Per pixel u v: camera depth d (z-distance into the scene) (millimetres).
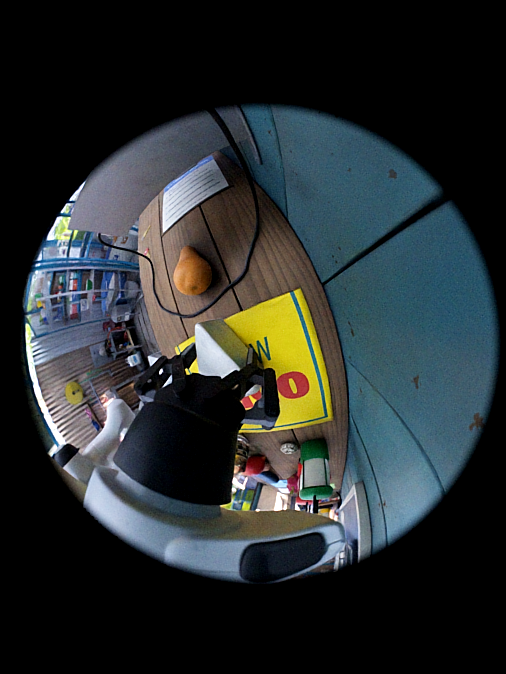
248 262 177
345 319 136
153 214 181
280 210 145
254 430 268
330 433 229
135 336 1667
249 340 211
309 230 109
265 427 89
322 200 52
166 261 212
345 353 175
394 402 59
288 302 181
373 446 90
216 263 191
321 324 180
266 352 209
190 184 134
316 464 174
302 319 181
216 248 186
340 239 69
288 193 83
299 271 167
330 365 192
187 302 224
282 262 169
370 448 97
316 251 128
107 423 178
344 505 140
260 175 91
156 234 198
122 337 1537
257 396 237
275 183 83
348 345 153
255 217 153
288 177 56
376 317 71
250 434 283
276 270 175
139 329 1568
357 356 130
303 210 87
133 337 1694
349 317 123
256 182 129
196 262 144
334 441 234
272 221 150
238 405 88
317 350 188
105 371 1069
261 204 142
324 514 233
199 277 155
